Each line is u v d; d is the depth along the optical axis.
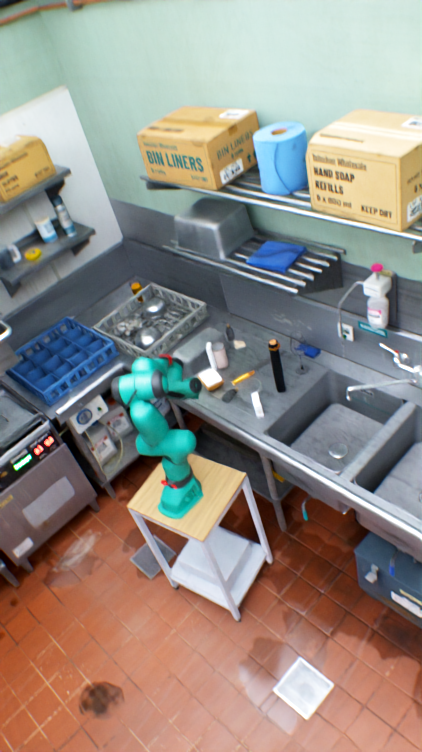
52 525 3.329
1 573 3.230
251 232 2.651
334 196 1.846
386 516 2.154
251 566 2.931
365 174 1.701
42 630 3.098
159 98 2.657
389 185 1.661
